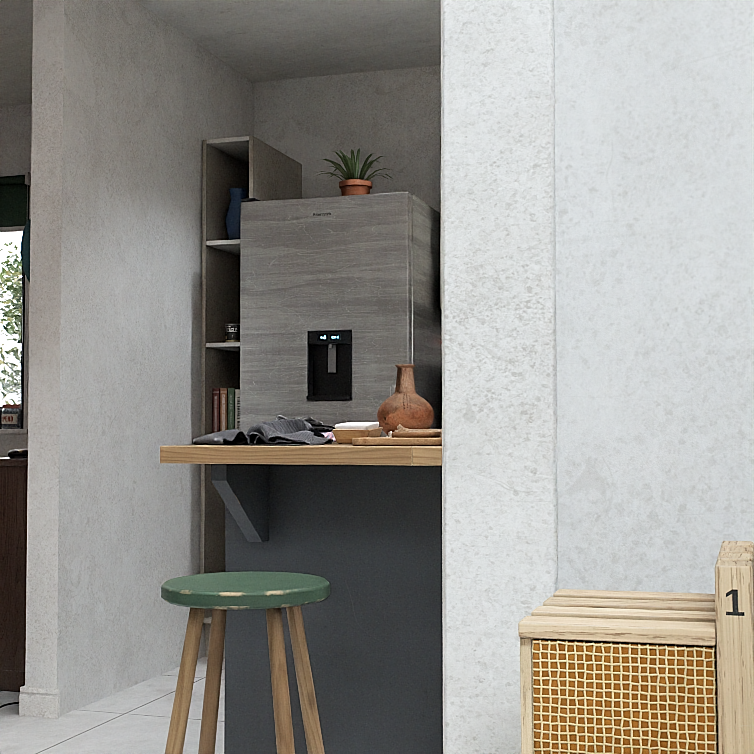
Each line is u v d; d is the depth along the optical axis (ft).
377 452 8.427
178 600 7.301
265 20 15.482
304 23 15.598
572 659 2.391
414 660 9.341
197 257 16.313
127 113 14.536
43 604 12.997
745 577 2.296
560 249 3.310
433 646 9.300
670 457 3.200
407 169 17.463
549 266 3.259
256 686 9.728
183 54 15.992
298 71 17.692
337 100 17.833
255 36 16.113
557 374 3.299
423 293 15.639
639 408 3.229
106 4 14.096
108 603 13.958
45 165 13.209
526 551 3.246
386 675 9.404
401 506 9.422
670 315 3.215
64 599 13.074
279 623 7.357
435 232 16.271
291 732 7.246
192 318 16.143
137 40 14.797
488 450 3.288
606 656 2.371
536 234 3.272
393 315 14.998
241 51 16.753
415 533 9.380
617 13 3.289
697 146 3.211
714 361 3.176
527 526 3.248
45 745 11.761
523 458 3.258
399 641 9.384
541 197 3.272
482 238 3.317
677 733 2.325
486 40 3.336
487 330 3.303
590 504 3.258
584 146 3.302
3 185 19.456
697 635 2.318
